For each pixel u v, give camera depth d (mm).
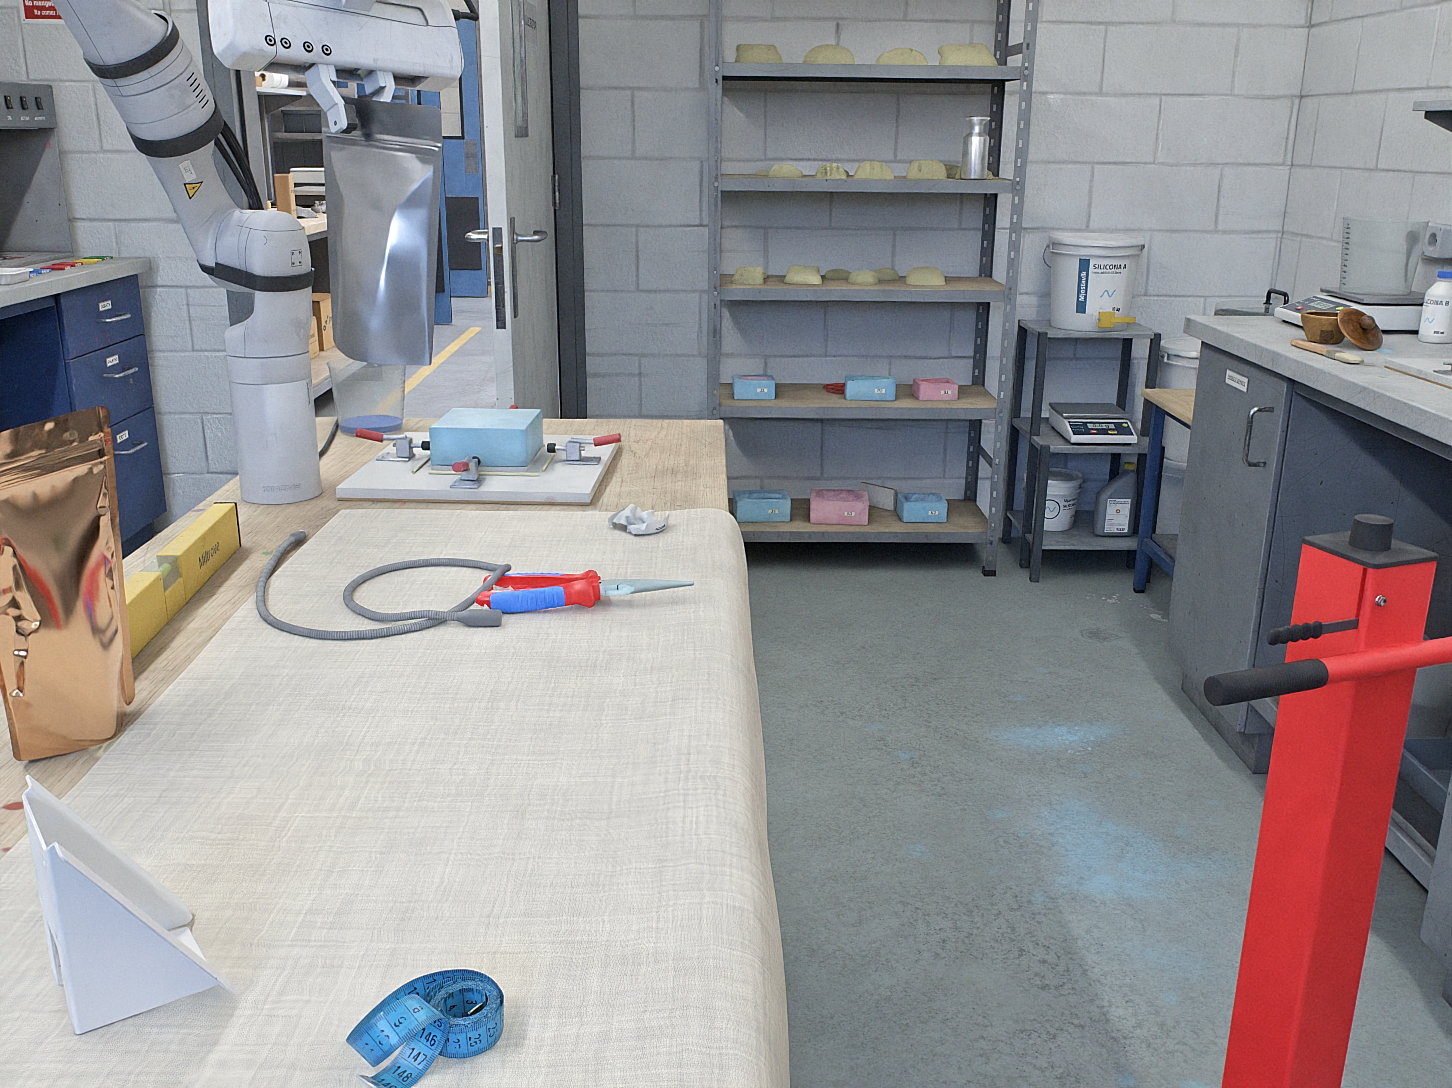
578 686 1031
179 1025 636
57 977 661
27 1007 648
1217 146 3984
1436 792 2135
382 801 852
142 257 3930
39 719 894
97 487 925
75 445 907
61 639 892
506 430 1601
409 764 901
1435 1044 1936
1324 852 965
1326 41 3781
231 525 1338
